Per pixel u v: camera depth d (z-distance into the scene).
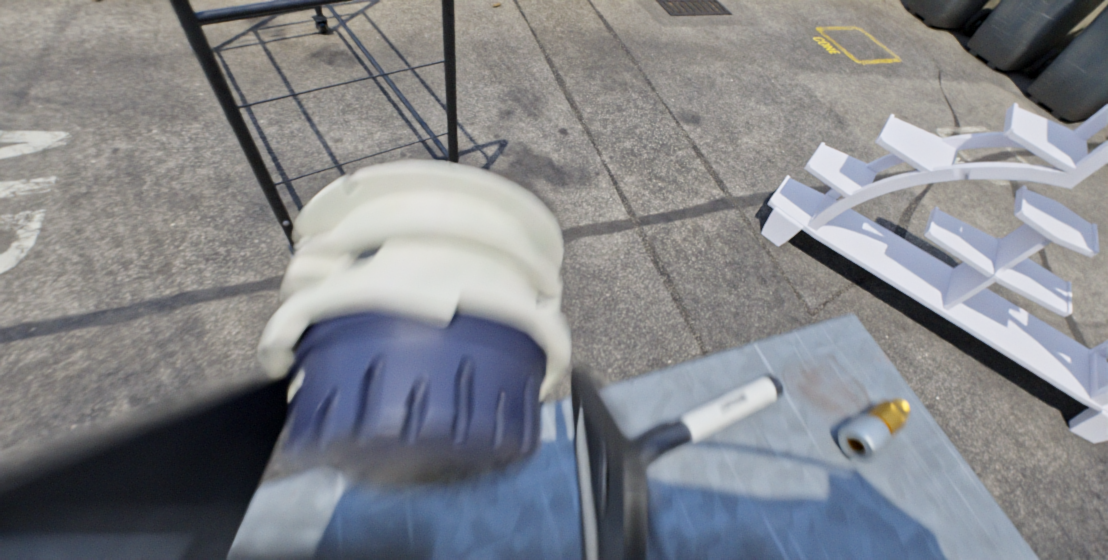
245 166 1.493
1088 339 1.671
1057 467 1.333
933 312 1.617
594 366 1.282
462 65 2.021
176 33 1.840
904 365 1.460
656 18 2.602
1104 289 1.860
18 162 1.360
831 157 1.534
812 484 0.312
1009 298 1.727
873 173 1.521
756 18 2.835
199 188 1.413
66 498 0.061
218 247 1.305
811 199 1.677
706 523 0.287
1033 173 1.121
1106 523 1.254
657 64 2.300
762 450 0.320
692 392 0.337
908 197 1.996
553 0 2.521
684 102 2.137
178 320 1.164
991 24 2.957
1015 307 1.526
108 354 1.088
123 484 0.070
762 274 1.584
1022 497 1.259
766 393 0.328
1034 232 1.273
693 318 1.429
